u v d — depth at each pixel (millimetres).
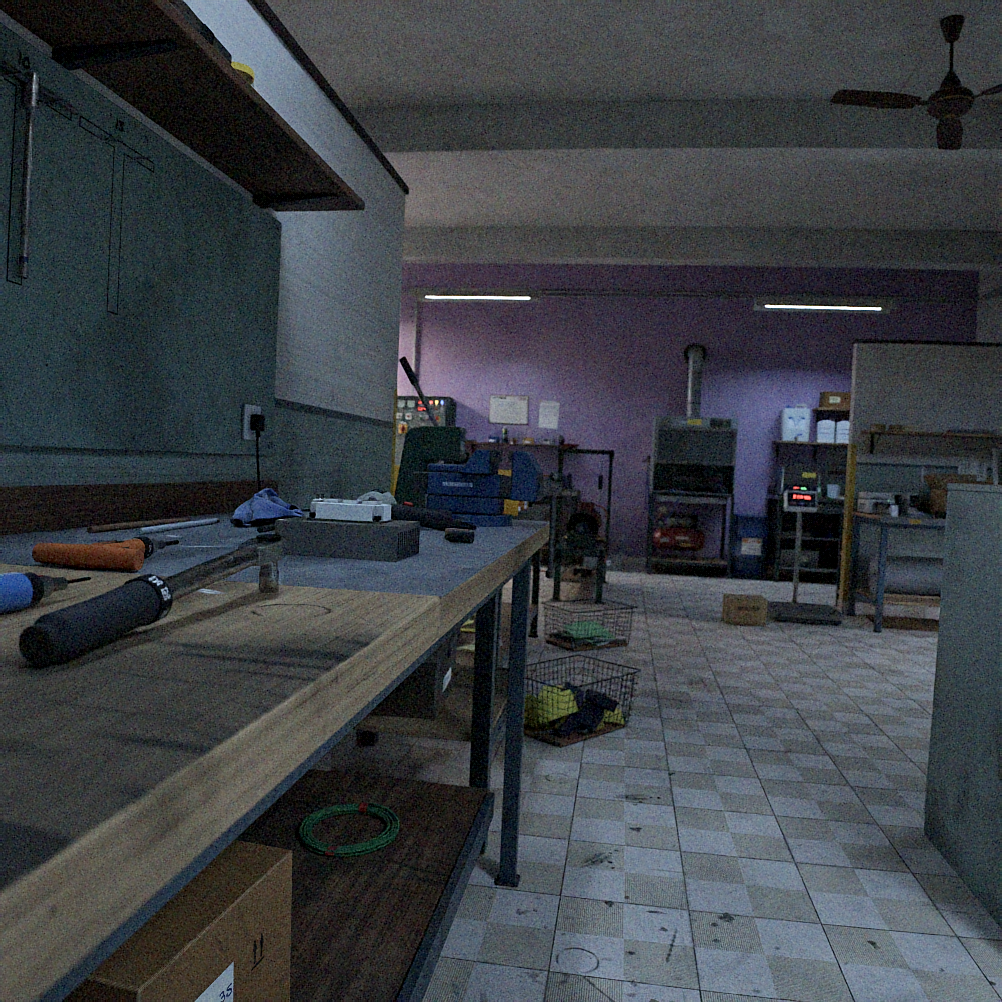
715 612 6062
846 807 2512
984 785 1965
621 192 6665
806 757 2962
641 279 8713
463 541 1340
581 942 1735
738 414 8597
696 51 4338
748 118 4878
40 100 1183
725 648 4807
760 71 4516
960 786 2103
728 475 8483
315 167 1723
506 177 6438
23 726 370
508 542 1394
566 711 3001
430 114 5185
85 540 1136
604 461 8833
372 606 727
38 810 284
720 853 2177
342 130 2484
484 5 3990
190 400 1662
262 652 537
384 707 2252
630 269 8728
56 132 1223
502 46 4389
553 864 2083
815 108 4815
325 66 4693
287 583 836
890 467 6113
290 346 2192
